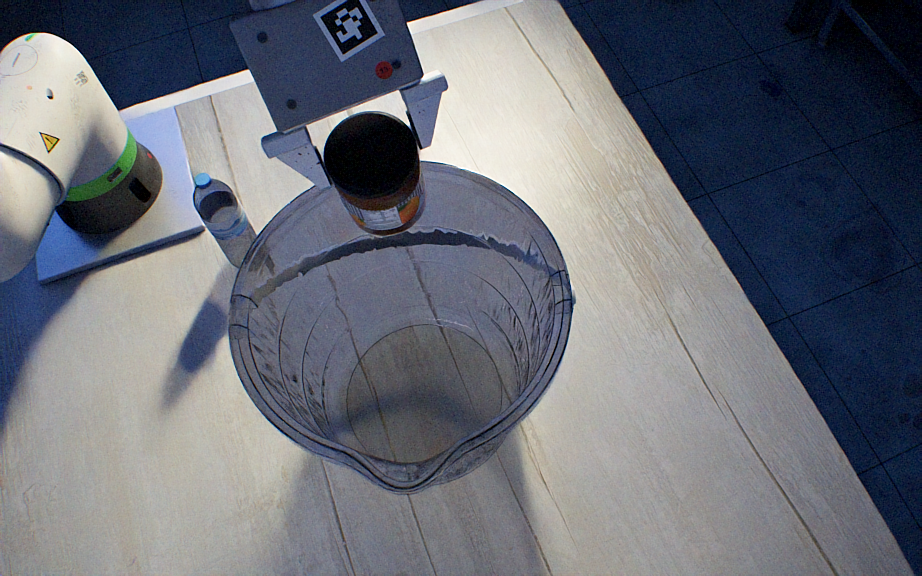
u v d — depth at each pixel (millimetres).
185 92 1149
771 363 912
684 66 2227
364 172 504
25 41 838
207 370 926
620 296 960
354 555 819
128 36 2352
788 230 1949
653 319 944
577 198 1034
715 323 939
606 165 1059
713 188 2017
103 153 922
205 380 920
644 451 865
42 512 847
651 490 844
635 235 1003
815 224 1955
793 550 809
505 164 1065
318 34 456
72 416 902
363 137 512
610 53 2258
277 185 1057
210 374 924
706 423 879
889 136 2088
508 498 844
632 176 1049
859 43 2261
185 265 999
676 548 814
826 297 1855
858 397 1730
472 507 840
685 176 2038
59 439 888
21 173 786
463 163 1067
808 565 801
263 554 822
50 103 821
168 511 846
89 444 885
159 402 908
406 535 827
